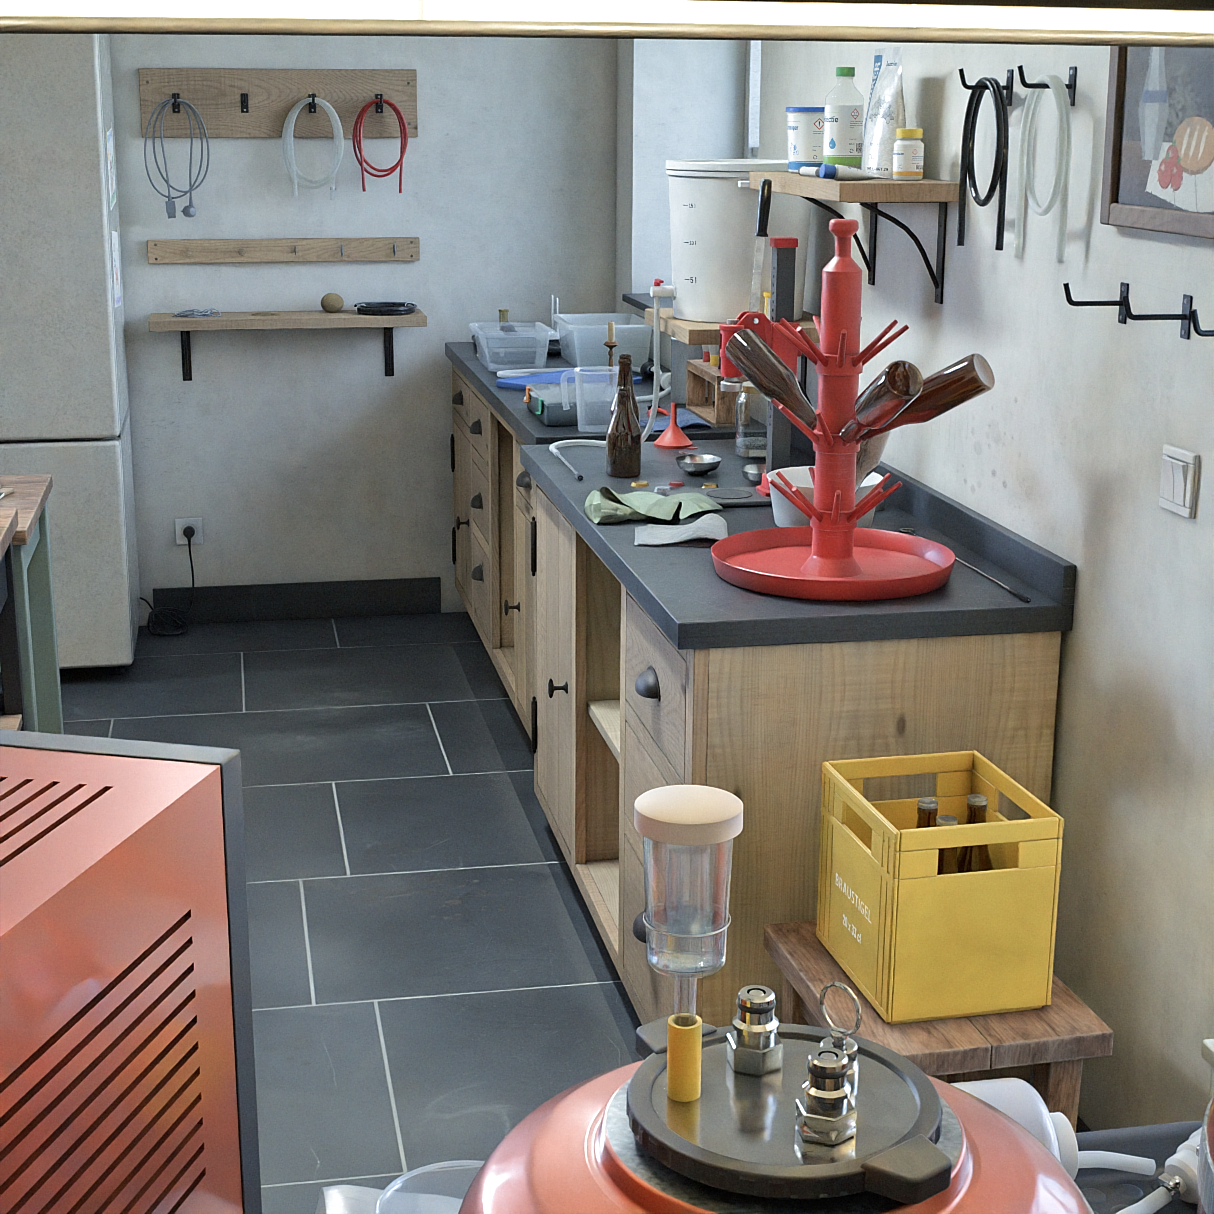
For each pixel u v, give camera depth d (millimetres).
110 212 5275
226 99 5669
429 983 3573
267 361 5904
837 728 2802
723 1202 754
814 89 3939
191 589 6023
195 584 6034
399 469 6066
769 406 3531
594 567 3685
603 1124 813
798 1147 771
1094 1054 2453
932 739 2836
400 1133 3049
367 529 6095
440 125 5827
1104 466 2699
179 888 843
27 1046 719
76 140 5036
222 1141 907
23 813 817
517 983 3576
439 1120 3087
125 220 5721
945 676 2814
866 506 2910
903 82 3424
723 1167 753
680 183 3793
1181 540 2486
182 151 5703
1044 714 2861
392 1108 3126
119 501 5293
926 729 2830
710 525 3220
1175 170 2430
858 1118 794
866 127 3335
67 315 5142
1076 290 2762
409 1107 3127
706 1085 821
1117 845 2709
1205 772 2449
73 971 751
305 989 3546
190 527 5958
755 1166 754
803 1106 779
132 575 5615
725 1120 792
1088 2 642
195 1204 880
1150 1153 1507
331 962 3659
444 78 5794
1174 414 2490
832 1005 2521
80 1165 767
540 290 6010
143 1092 820
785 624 2735
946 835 2407
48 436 5213
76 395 5199
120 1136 800
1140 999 2657
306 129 5734
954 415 3254
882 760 2661
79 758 886
